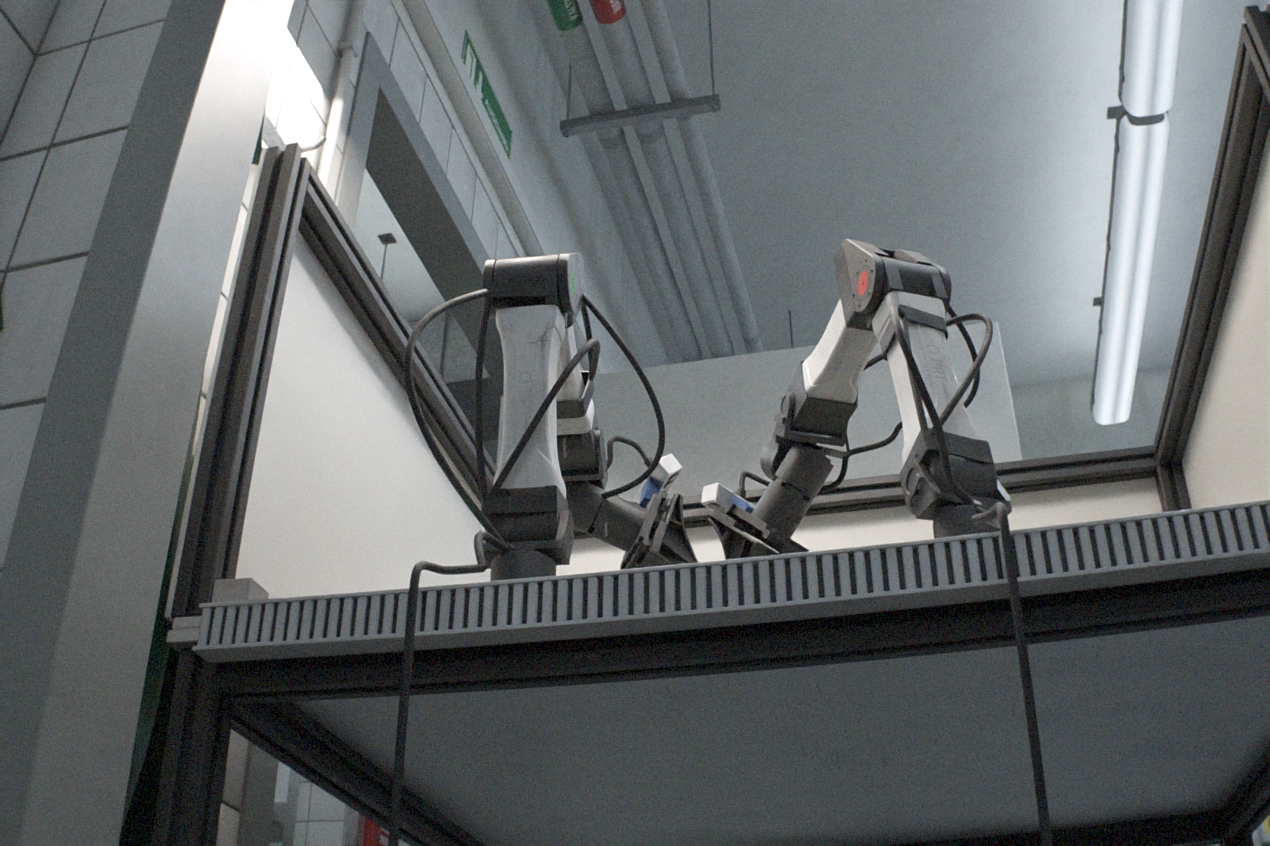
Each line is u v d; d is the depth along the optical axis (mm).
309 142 1942
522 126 3189
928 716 1278
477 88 2840
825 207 4097
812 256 4308
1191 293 1653
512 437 1274
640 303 4425
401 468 1754
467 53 2795
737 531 1535
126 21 1254
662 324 4634
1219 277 1589
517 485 1254
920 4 3383
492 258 2813
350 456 1586
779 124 3781
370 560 1609
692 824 1639
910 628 992
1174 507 1946
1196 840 1667
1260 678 1219
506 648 1066
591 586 1025
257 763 1540
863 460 2739
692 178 3983
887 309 1317
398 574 1697
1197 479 1888
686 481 2813
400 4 2409
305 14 1973
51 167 1155
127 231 1064
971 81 3621
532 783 1473
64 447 950
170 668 1255
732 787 1488
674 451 2860
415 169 2433
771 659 1031
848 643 997
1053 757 1418
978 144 3843
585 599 1024
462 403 4478
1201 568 938
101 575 920
